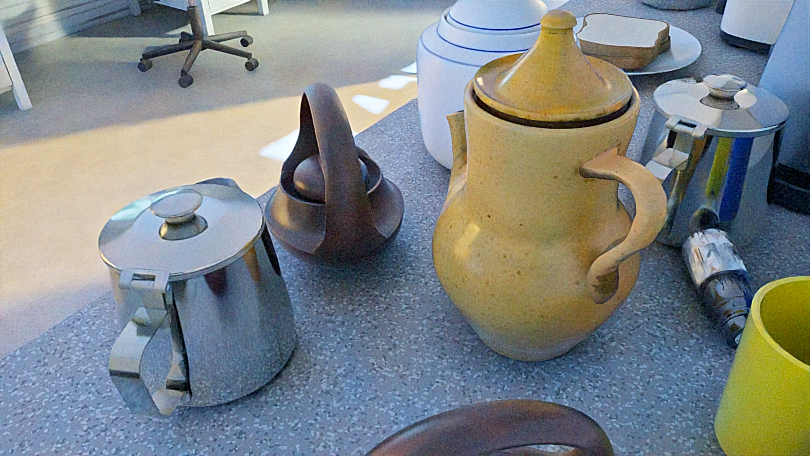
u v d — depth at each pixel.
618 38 0.847
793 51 0.567
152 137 2.683
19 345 1.772
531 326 0.401
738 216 0.522
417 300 0.513
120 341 0.366
